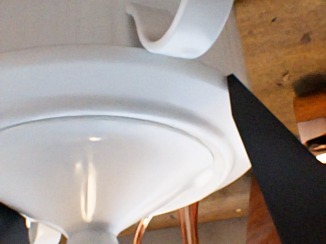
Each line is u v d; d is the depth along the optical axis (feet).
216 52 0.390
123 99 0.351
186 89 0.359
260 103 0.319
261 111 0.312
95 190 0.398
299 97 0.766
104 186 0.398
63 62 0.327
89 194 0.399
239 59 0.428
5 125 0.356
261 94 0.799
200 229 1.379
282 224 0.238
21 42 0.340
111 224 0.421
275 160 0.272
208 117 0.387
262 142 0.290
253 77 0.754
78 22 0.346
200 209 1.269
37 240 0.609
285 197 0.249
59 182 0.393
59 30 0.342
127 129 0.374
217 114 0.389
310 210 0.234
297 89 0.795
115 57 0.330
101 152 0.381
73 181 0.392
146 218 0.958
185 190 0.476
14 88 0.338
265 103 0.826
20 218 0.464
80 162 0.383
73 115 0.354
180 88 0.357
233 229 1.356
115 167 0.391
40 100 0.344
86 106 0.346
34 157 0.382
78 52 0.326
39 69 0.329
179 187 0.451
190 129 0.384
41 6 0.353
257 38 0.671
